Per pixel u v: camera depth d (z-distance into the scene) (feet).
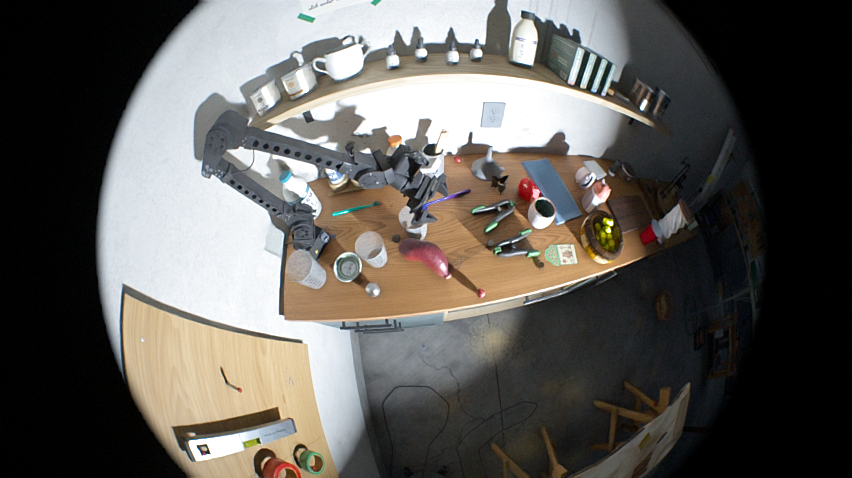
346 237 2.421
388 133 2.399
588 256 2.227
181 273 0.740
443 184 2.109
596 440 2.888
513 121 2.378
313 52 1.187
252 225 1.800
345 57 1.060
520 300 4.635
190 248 0.869
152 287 0.414
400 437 3.646
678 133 1.782
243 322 1.412
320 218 2.541
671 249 5.138
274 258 2.197
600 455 2.530
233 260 1.439
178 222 0.732
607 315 4.547
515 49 1.201
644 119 1.306
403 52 1.452
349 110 1.974
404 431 3.725
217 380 0.754
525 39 1.071
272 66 1.119
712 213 4.740
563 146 2.769
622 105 1.301
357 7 0.880
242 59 0.843
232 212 1.456
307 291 2.174
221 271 1.244
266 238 2.065
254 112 1.498
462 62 1.345
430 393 4.157
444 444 3.545
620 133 2.316
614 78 1.413
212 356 0.811
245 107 1.374
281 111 1.208
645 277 4.836
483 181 2.671
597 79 1.142
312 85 1.240
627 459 0.977
